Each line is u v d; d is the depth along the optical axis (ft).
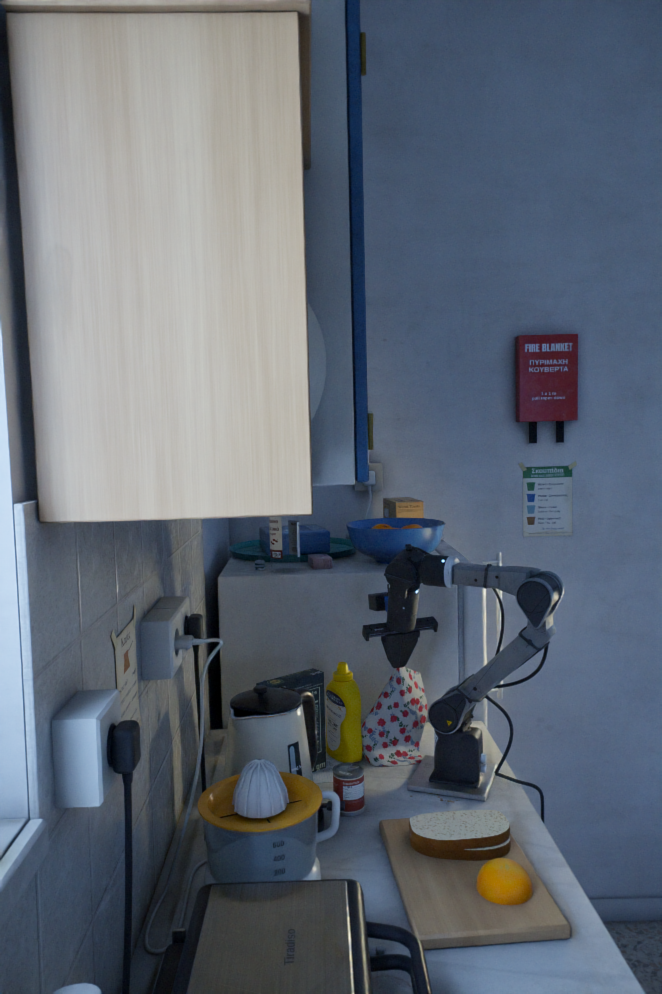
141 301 2.202
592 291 7.586
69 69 2.148
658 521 7.785
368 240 7.498
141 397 2.223
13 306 2.199
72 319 2.202
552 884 3.714
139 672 3.494
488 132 7.442
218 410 2.231
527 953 3.241
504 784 4.743
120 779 3.122
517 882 3.482
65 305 2.198
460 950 3.266
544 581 4.330
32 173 2.167
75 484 2.239
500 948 3.274
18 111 2.154
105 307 2.201
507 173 7.477
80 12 2.142
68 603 2.513
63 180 2.171
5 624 2.169
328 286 3.472
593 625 7.857
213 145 2.172
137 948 3.334
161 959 3.261
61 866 2.400
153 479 2.243
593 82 7.428
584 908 3.531
